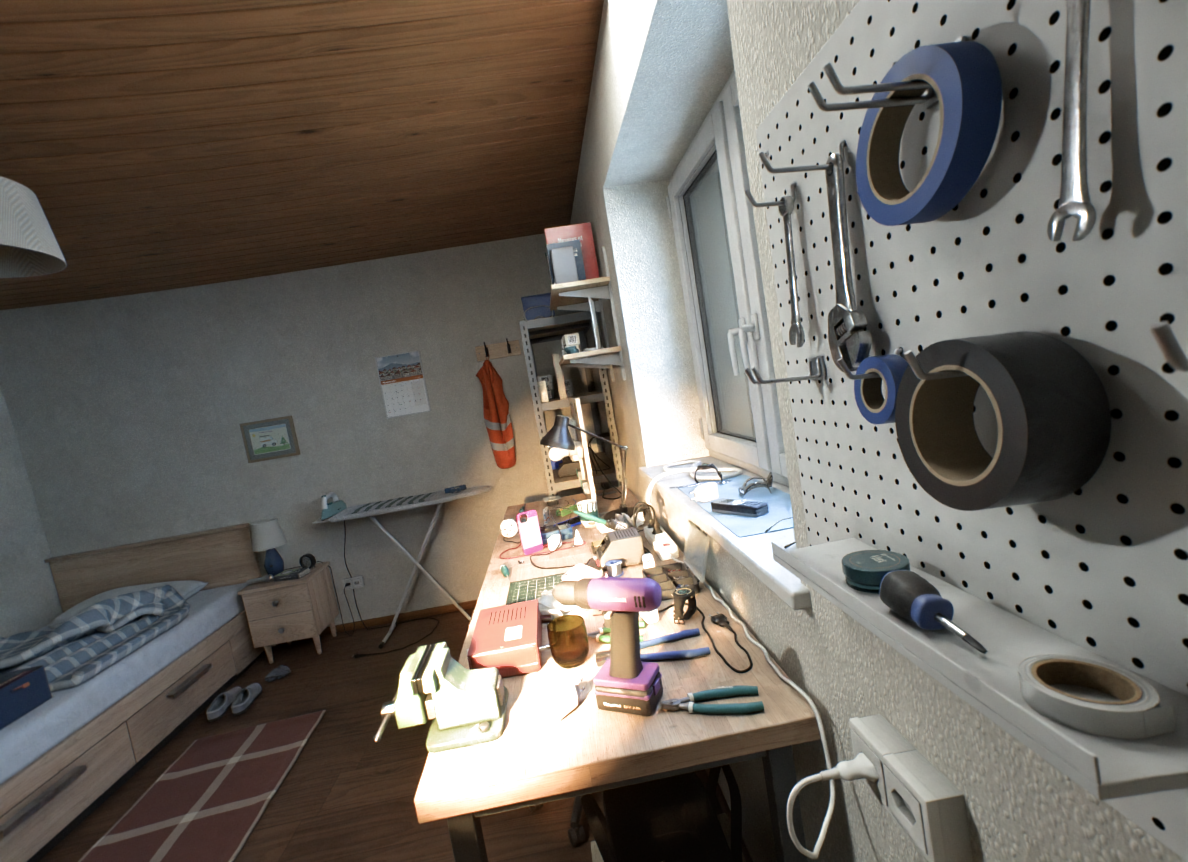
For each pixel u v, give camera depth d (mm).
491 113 1978
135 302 3468
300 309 3547
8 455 3427
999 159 358
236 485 3620
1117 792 260
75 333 3459
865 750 640
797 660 914
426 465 3704
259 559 3677
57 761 2159
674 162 1885
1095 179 305
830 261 572
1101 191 303
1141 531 313
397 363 3613
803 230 615
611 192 2029
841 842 866
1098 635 349
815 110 552
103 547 3593
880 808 718
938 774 571
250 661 3393
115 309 3463
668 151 1781
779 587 858
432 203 2753
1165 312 283
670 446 2137
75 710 2280
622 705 893
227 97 1650
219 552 3608
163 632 2847
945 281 420
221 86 1597
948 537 465
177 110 1679
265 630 3353
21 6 1265
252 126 1817
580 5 1496
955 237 403
